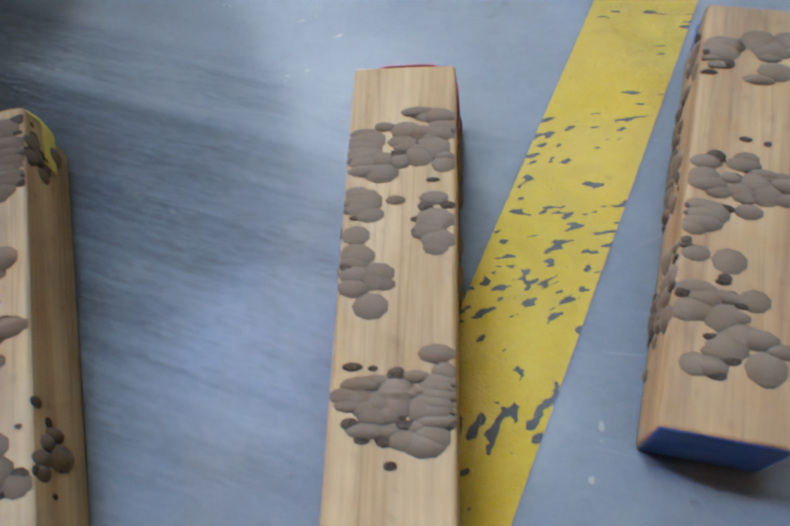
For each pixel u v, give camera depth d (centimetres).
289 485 61.4
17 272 62.9
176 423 64.7
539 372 63.9
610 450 60.5
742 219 59.3
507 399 63.0
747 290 56.6
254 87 81.6
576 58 79.4
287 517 60.3
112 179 77.5
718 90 65.3
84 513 60.7
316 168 75.9
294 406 64.5
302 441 63.0
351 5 86.1
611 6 82.4
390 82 68.9
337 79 81.1
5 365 59.0
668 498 58.5
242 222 73.7
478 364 64.7
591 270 67.9
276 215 73.7
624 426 61.3
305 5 86.7
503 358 64.7
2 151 68.5
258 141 78.1
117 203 76.0
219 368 66.7
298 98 80.4
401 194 63.2
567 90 77.5
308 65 82.4
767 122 63.4
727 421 52.2
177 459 63.3
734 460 56.3
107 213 75.6
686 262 58.0
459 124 71.9
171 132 79.7
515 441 61.4
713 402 52.9
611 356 64.2
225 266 71.5
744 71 66.0
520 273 68.3
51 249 68.6
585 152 73.8
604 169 72.7
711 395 53.1
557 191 72.0
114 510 61.7
